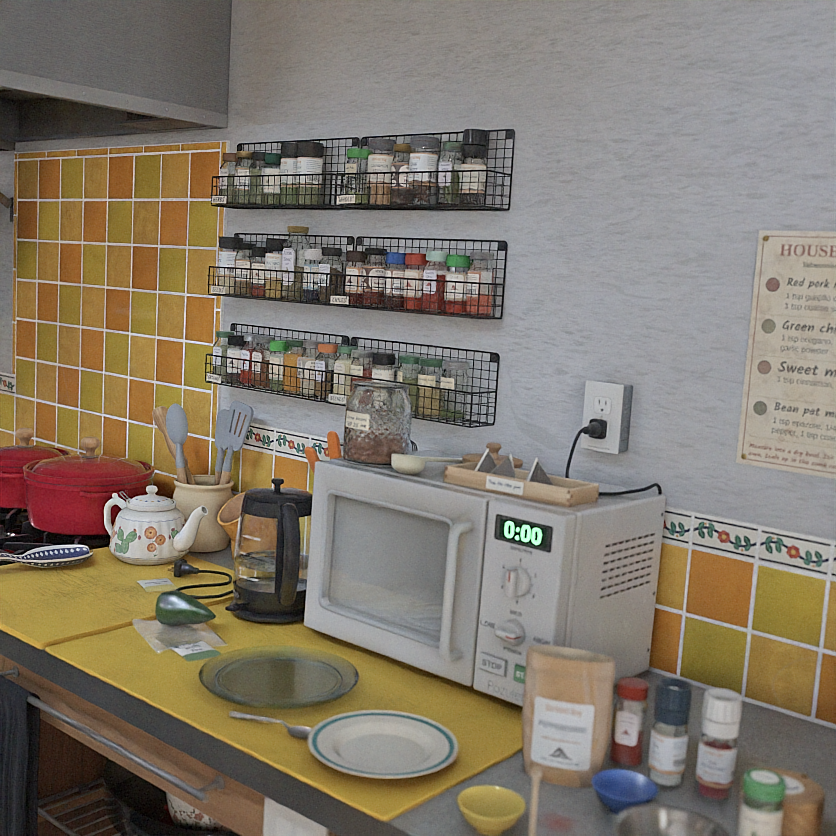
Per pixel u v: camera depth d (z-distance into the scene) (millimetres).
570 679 1323
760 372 1623
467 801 1240
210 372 2370
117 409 2723
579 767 1328
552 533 1481
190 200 2484
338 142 2176
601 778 1309
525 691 1360
